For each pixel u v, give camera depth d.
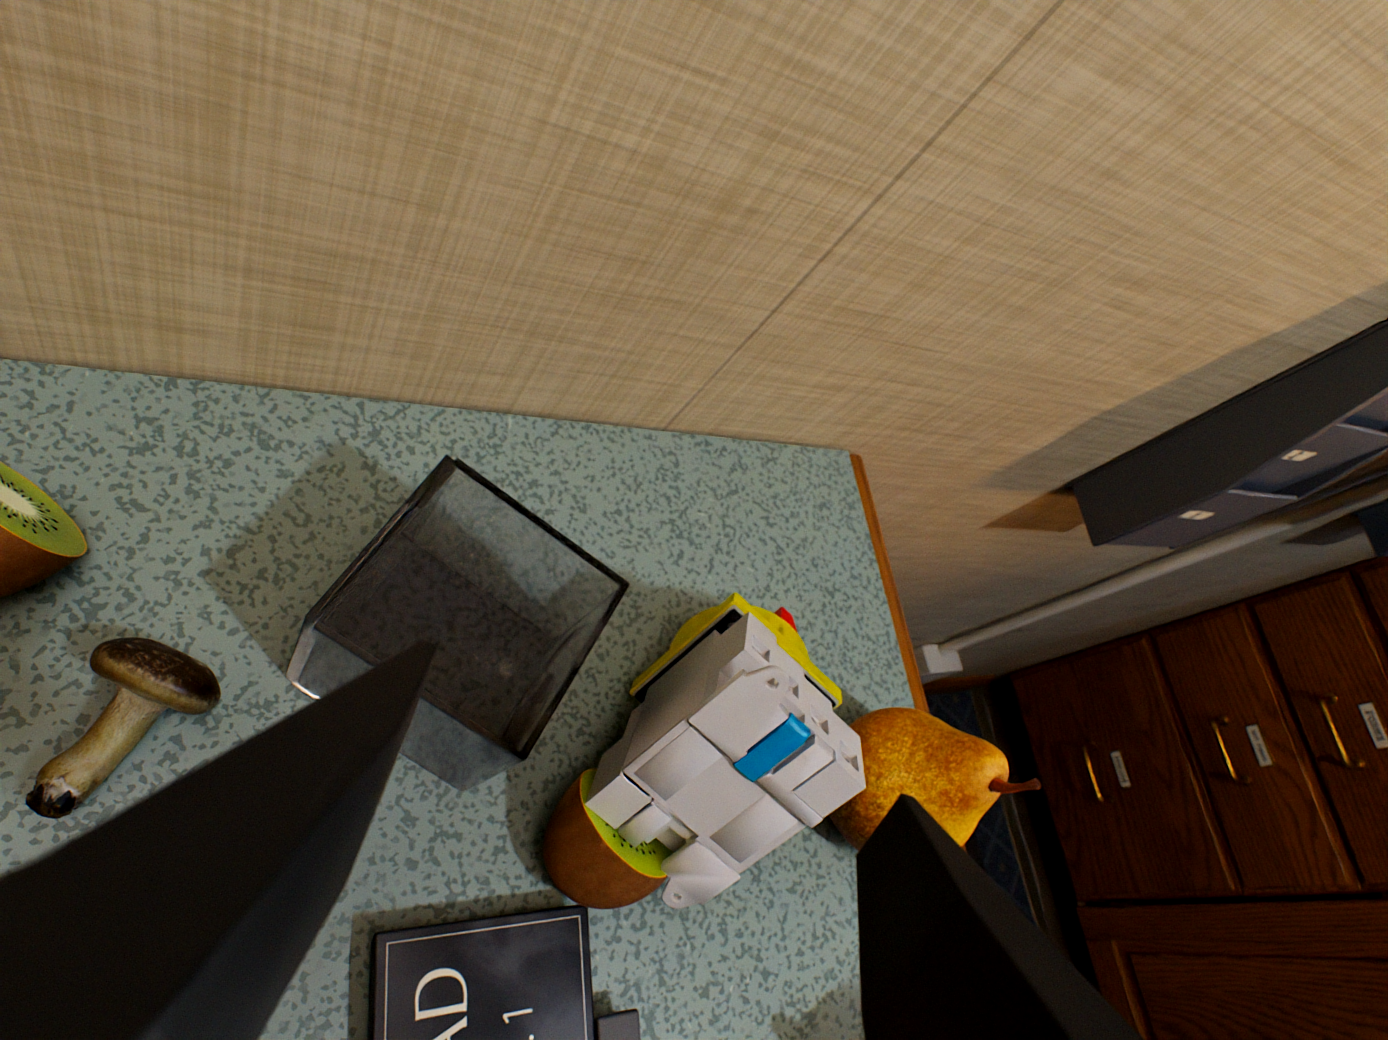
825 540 0.466
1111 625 1.359
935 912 0.075
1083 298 0.390
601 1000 0.316
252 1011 0.054
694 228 0.299
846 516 0.481
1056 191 0.315
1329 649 1.213
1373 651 1.168
